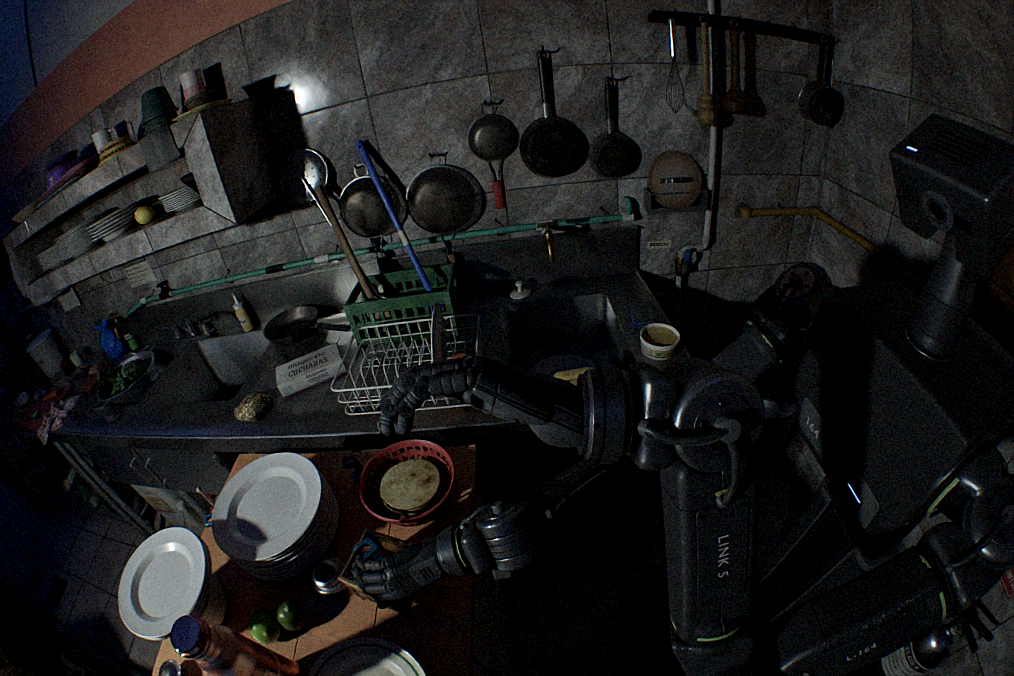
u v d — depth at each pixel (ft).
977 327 1.009
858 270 3.356
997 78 1.002
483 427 2.929
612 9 2.924
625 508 4.065
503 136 3.521
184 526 5.323
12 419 3.722
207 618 1.572
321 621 1.806
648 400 0.773
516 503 1.543
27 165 3.156
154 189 3.715
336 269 4.391
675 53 2.868
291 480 2.339
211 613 1.610
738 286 4.598
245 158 3.183
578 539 4.210
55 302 4.524
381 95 3.396
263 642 1.593
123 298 4.560
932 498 0.766
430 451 2.631
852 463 1.185
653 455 0.779
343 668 1.481
